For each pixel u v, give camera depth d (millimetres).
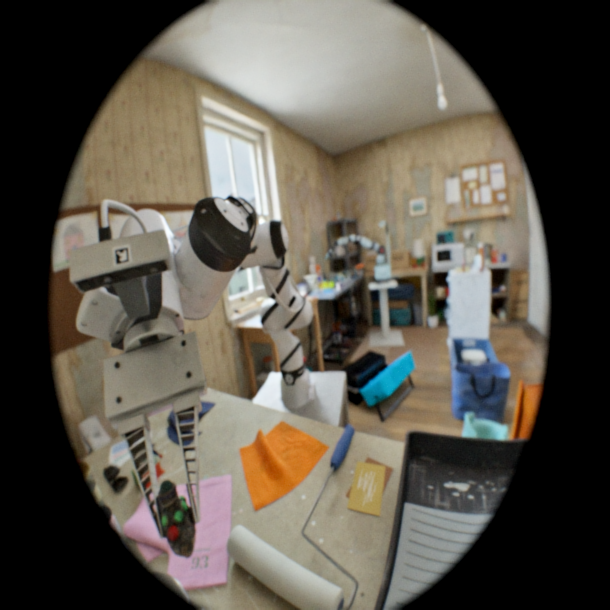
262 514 474
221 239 317
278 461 576
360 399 2139
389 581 287
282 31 1487
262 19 1347
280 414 789
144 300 224
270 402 1088
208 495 526
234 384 2097
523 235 2906
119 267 181
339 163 4260
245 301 2375
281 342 991
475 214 3252
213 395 981
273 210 2753
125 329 259
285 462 596
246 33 1438
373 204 4084
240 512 483
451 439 473
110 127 1185
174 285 305
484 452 437
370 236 4227
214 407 894
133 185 1348
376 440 608
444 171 3370
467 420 1365
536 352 2112
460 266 3163
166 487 190
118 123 1227
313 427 703
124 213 1302
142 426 221
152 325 254
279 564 335
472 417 1436
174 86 1555
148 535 413
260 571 336
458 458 469
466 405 1617
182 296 353
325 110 2696
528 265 2936
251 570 345
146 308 230
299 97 2355
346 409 1215
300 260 3154
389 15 1376
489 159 2976
